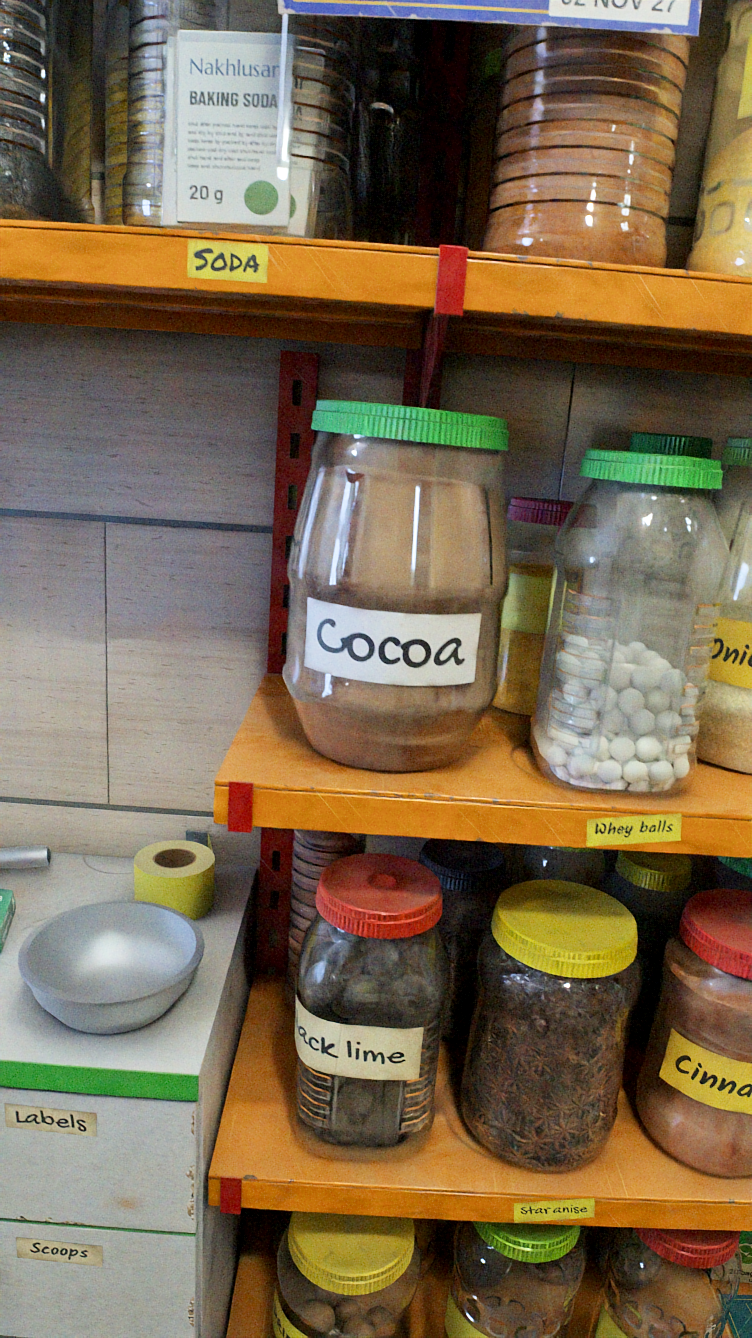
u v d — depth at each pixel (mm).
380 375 860
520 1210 740
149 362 857
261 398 866
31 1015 725
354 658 627
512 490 890
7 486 889
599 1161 775
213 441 877
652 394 864
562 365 857
